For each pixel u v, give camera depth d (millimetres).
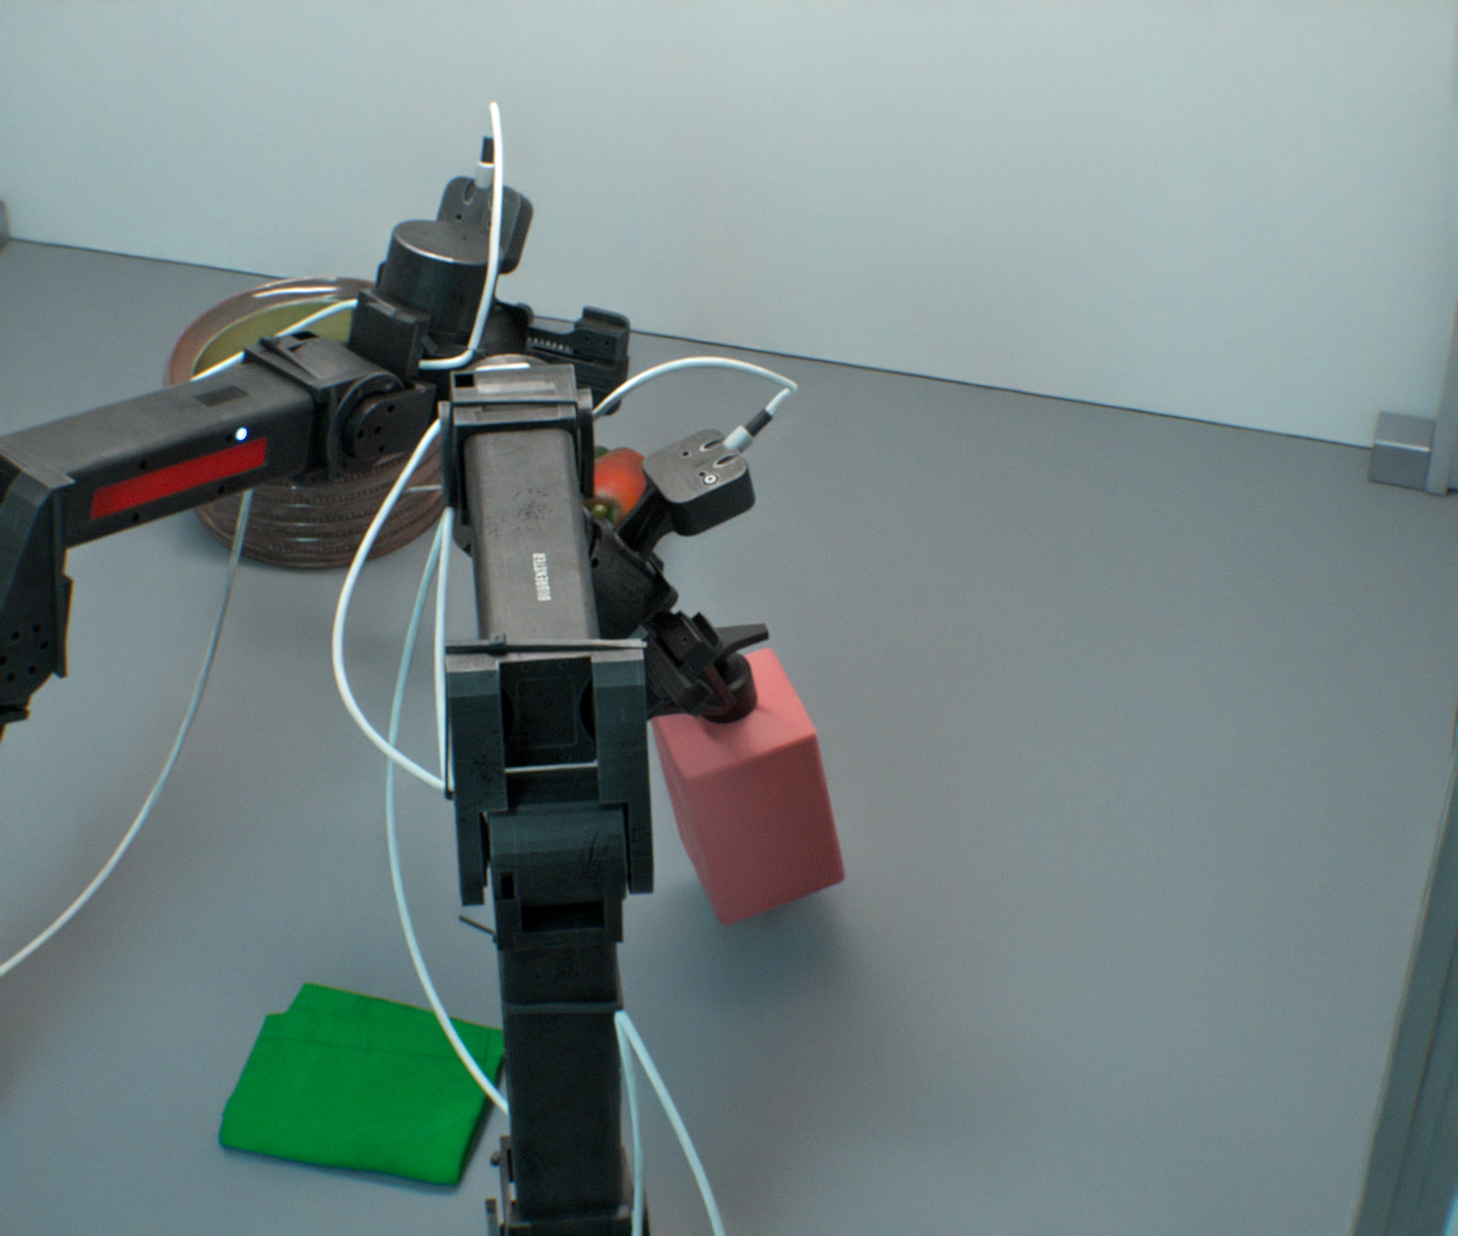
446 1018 1668
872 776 2019
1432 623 2132
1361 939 1919
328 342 1769
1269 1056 1850
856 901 1939
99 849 1962
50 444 1609
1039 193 2202
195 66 2300
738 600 2141
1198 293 2223
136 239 2415
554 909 1467
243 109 2315
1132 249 2213
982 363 2305
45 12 2300
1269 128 2126
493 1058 1830
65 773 2010
